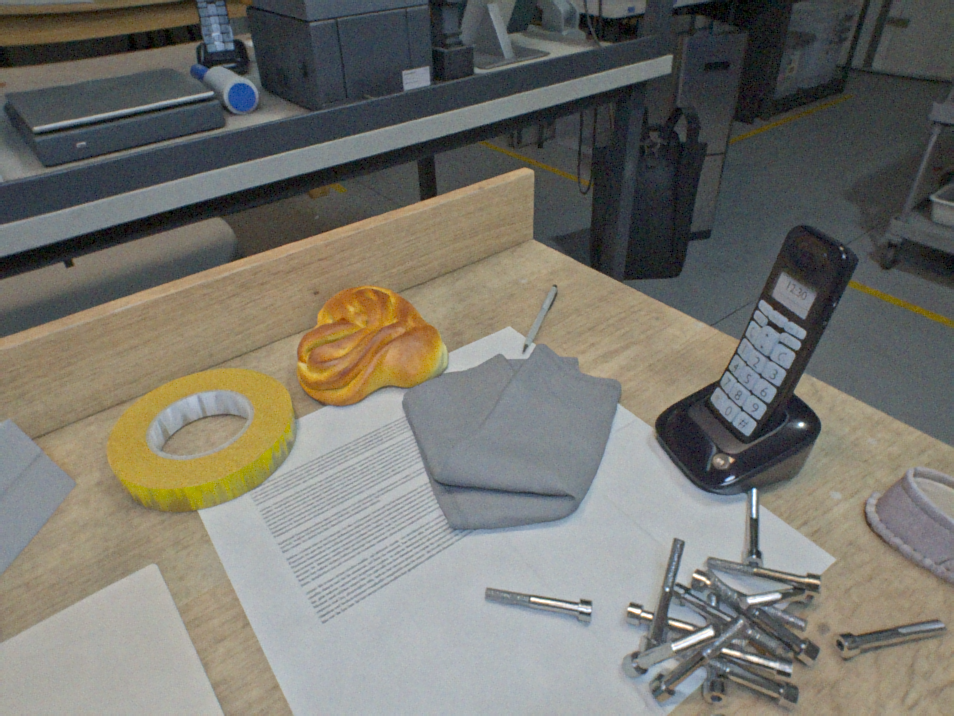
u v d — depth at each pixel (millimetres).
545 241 2622
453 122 985
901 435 535
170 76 997
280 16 948
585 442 513
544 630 406
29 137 821
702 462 487
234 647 403
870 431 540
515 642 400
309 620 416
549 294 719
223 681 386
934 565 429
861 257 2431
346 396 576
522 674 384
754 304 2190
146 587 439
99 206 735
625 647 395
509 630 407
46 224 710
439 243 752
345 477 515
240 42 1224
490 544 459
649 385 597
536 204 2923
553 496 474
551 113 1153
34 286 1895
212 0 1166
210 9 1165
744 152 3367
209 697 377
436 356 599
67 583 444
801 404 494
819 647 379
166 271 1944
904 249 2473
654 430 548
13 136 940
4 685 389
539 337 665
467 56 1076
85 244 778
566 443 510
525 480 469
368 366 580
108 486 516
